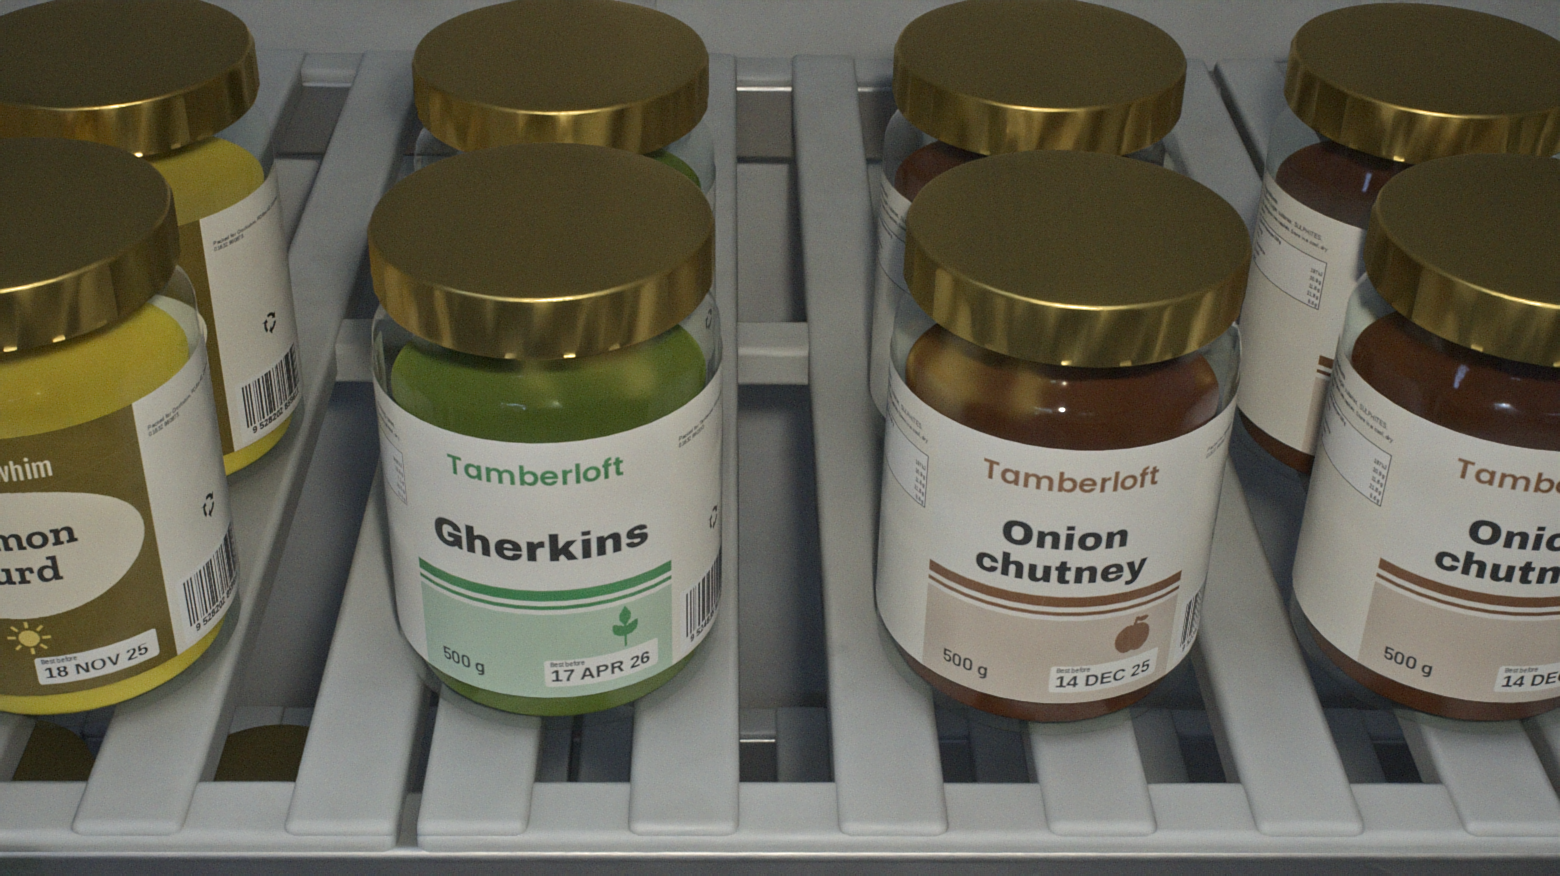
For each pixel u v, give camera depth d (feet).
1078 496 1.482
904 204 1.791
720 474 1.610
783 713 3.376
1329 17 1.853
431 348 1.605
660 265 1.442
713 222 1.514
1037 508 1.492
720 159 2.484
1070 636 1.554
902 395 1.539
